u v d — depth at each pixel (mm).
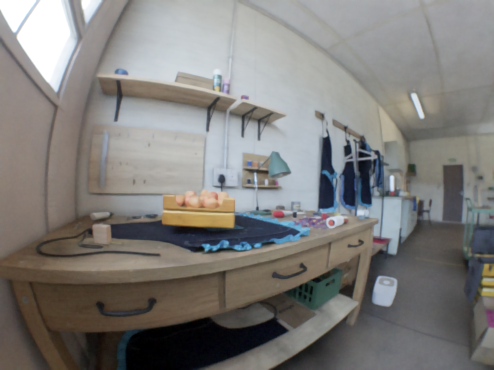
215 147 1216
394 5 908
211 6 1125
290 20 1539
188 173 1104
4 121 169
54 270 206
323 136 1882
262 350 638
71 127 610
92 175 789
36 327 158
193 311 392
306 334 729
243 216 1069
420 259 1792
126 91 830
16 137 232
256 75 1393
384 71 2102
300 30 1685
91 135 783
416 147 4916
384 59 1832
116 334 581
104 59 760
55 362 159
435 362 377
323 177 1769
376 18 1186
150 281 319
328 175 1608
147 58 918
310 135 1755
